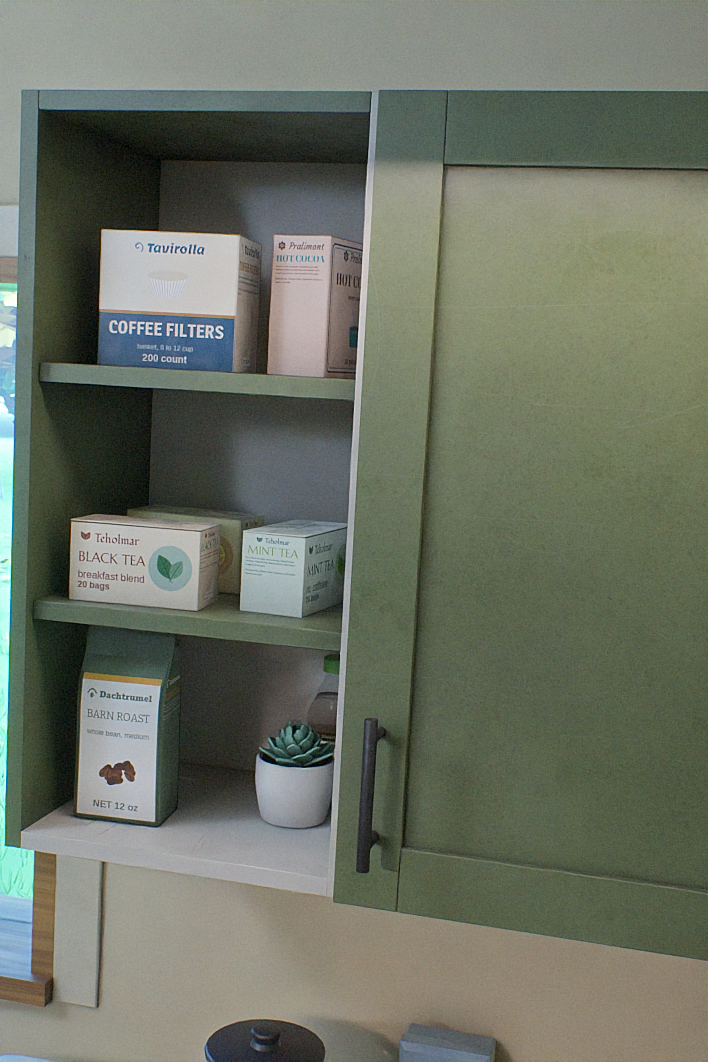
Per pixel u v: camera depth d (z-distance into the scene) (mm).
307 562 1307
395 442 1181
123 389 1484
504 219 1143
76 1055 1703
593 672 1168
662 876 1173
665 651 1150
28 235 1267
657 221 1112
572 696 1175
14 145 1585
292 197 1494
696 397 1120
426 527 1190
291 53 1490
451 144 1140
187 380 1257
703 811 1157
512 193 1139
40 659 1350
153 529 1310
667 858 1170
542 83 1426
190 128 1306
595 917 1184
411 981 1578
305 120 1229
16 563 1309
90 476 1423
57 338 1326
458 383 1169
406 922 1571
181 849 1317
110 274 1304
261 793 1397
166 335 1302
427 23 1449
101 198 1391
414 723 1214
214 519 1418
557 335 1143
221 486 1553
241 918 1624
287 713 1564
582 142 1112
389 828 1222
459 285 1159
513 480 1166
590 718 1173
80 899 1668
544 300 1142
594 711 1171
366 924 1584
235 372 1305
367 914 1582
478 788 1205
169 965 1656
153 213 1520
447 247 1158
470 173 1146
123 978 1674
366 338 1177
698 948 1164
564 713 1178
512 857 1205
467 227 1152
